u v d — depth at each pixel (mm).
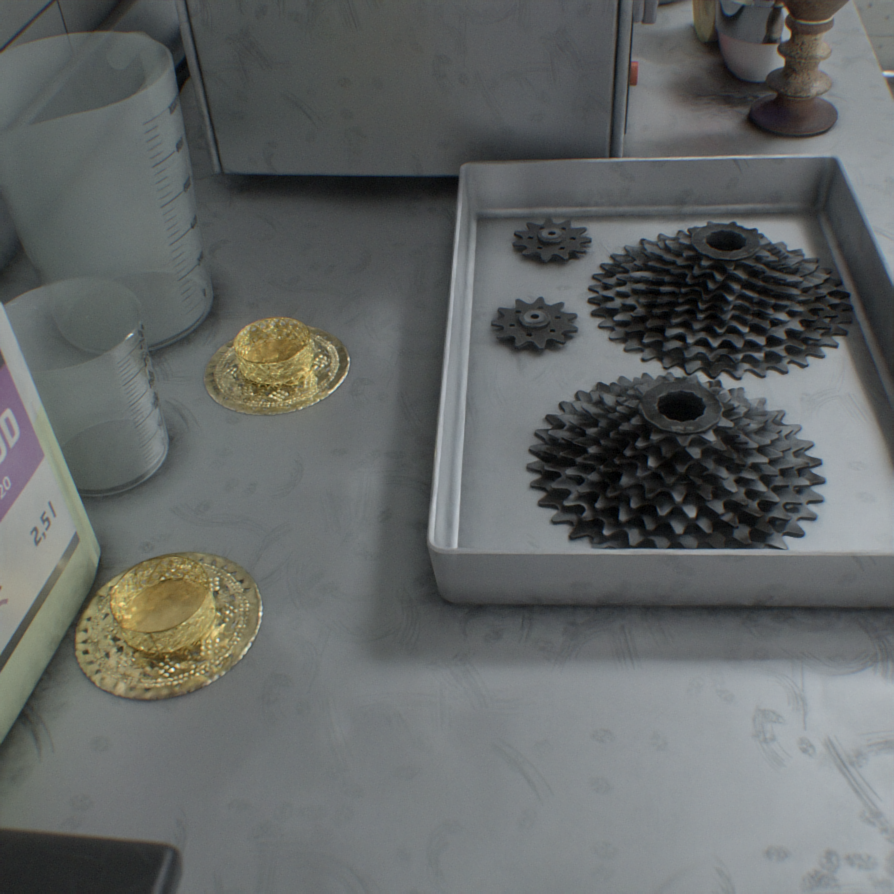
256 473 546
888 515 497
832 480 515
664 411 530
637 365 588
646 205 704
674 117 813
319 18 667
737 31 813
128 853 271
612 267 657
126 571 499
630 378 580
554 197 704
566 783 409
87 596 491
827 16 735
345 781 415
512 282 654
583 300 636
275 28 675
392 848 394
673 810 399
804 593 455
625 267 642
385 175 736
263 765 422
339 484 537
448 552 447
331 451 555
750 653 449
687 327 605
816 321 599
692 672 443
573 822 397
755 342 583
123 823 406
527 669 449
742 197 697
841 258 651
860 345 591
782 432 533
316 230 718
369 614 475
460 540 499
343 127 715
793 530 491
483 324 623
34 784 421
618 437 505
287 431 568
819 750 414
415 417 571
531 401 570
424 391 587
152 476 548
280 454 555
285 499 531
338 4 660
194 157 805
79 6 822
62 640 473
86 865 270
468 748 423
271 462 551
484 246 685
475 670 450
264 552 505
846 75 851
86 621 479
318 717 437
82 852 272
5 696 430
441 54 673
